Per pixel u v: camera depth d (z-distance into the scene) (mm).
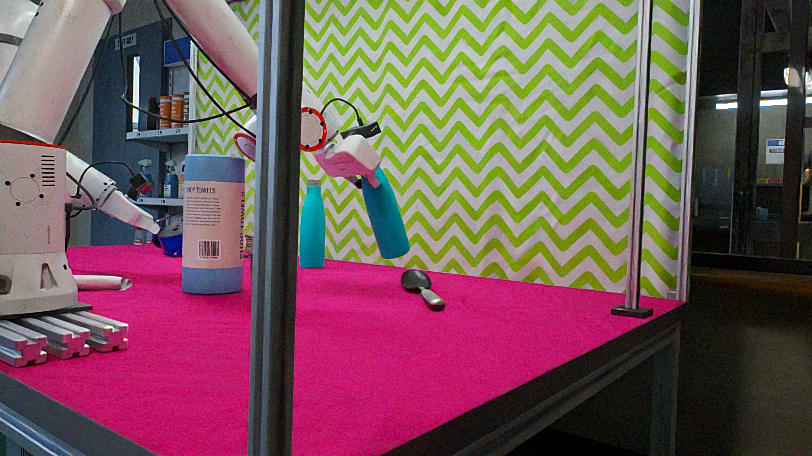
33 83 855
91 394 537
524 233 1499
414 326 891
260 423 354
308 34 1982
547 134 1462
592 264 1394
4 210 710
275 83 339
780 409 1734
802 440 1701
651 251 1313
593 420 2083
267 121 348
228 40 929
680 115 1273
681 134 1273
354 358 694
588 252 1399
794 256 1798
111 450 458
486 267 1558
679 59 1273
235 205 1138
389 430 476
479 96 1581
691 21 1234
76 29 889
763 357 1761
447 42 1646
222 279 1125
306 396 552
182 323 855
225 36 925
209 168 1107
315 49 1966
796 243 1804
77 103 4638
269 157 343
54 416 522
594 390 830
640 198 1045
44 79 862
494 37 1546
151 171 3854
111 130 4196
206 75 2341
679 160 1275
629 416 2005
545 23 1465
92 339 695
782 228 1817
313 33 1969
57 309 745
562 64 1432
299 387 579
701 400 1866
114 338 688
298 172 353
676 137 1277
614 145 1358
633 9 1332
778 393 1737
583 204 1403
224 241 1123
